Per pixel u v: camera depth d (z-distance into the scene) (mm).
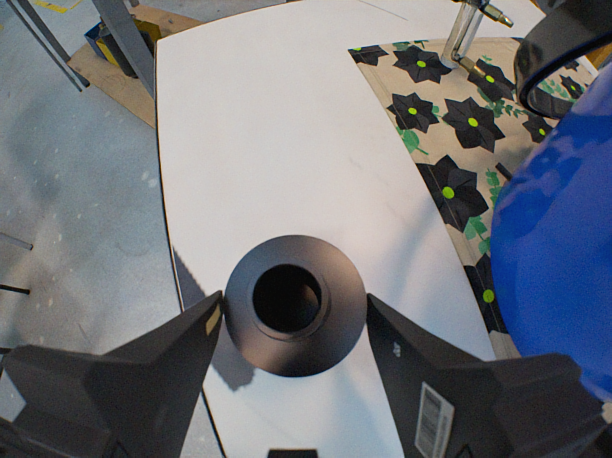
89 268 947
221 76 249
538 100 149
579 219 100
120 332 872
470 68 232
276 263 92
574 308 104
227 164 217
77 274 940
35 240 990
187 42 271
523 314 148
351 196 206
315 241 128
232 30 274
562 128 125
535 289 135
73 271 944
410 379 80
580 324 101
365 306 119
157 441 64
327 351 113
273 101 236
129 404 54
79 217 1016
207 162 218
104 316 889
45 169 1109
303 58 253
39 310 892
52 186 1074
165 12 1127
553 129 143
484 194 204
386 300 183
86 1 1722
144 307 900
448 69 247
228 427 159
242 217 203
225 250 196
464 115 228
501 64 254
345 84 241
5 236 822
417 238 195
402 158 215
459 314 178
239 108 235
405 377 83
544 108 156
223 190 210
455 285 184
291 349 114
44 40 1571
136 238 980
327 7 284
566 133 117
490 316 175
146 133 1132
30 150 1161
